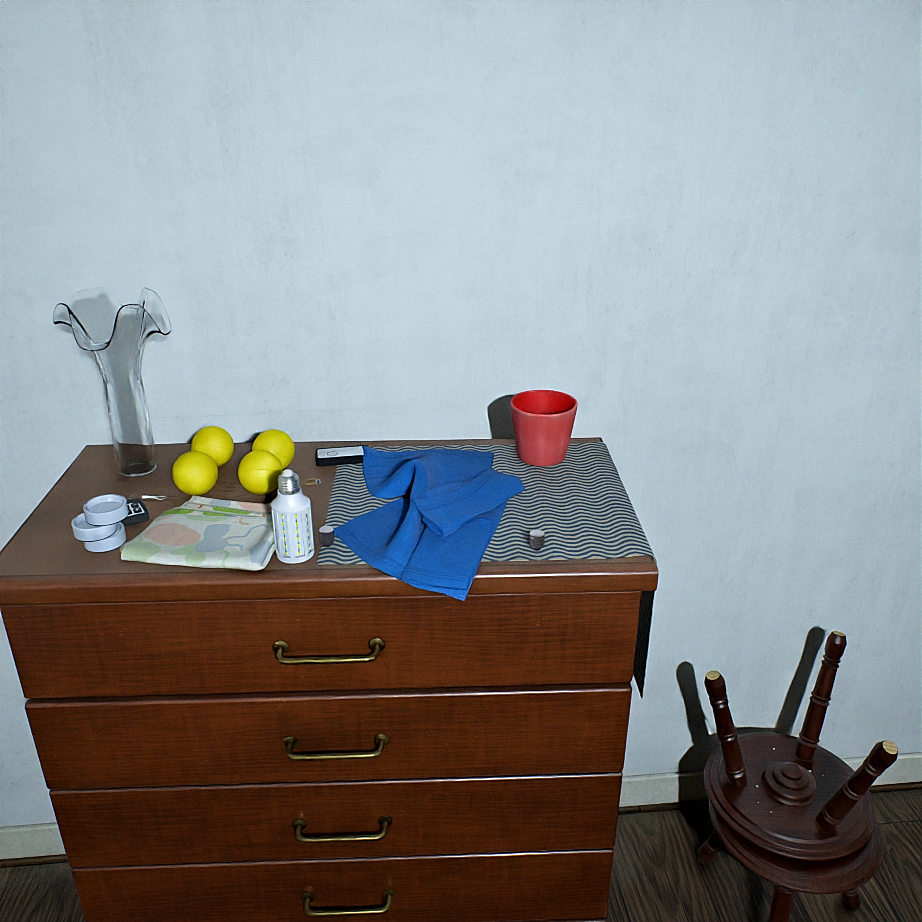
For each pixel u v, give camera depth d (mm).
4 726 1843
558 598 1163
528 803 1318
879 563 1908
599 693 1230
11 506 1627
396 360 1585
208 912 1392
